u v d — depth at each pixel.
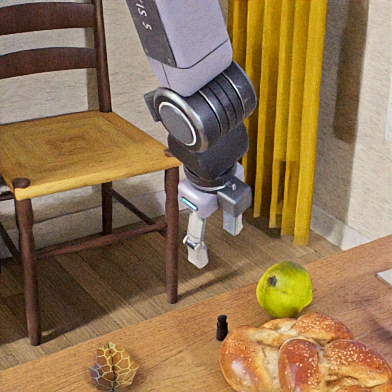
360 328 1.038
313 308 1.070
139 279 2.486
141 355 0.965
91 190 2.644
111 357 0.950
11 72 2.255
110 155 2.163
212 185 0.714
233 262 2.604
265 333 0.930
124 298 2.394
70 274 2.486
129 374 0.925
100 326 2.270
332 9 2.492
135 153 2.180
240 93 0.643
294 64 2.371
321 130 2.670
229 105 0.639
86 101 2.508
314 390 0.848
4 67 2.236
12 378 0.916
